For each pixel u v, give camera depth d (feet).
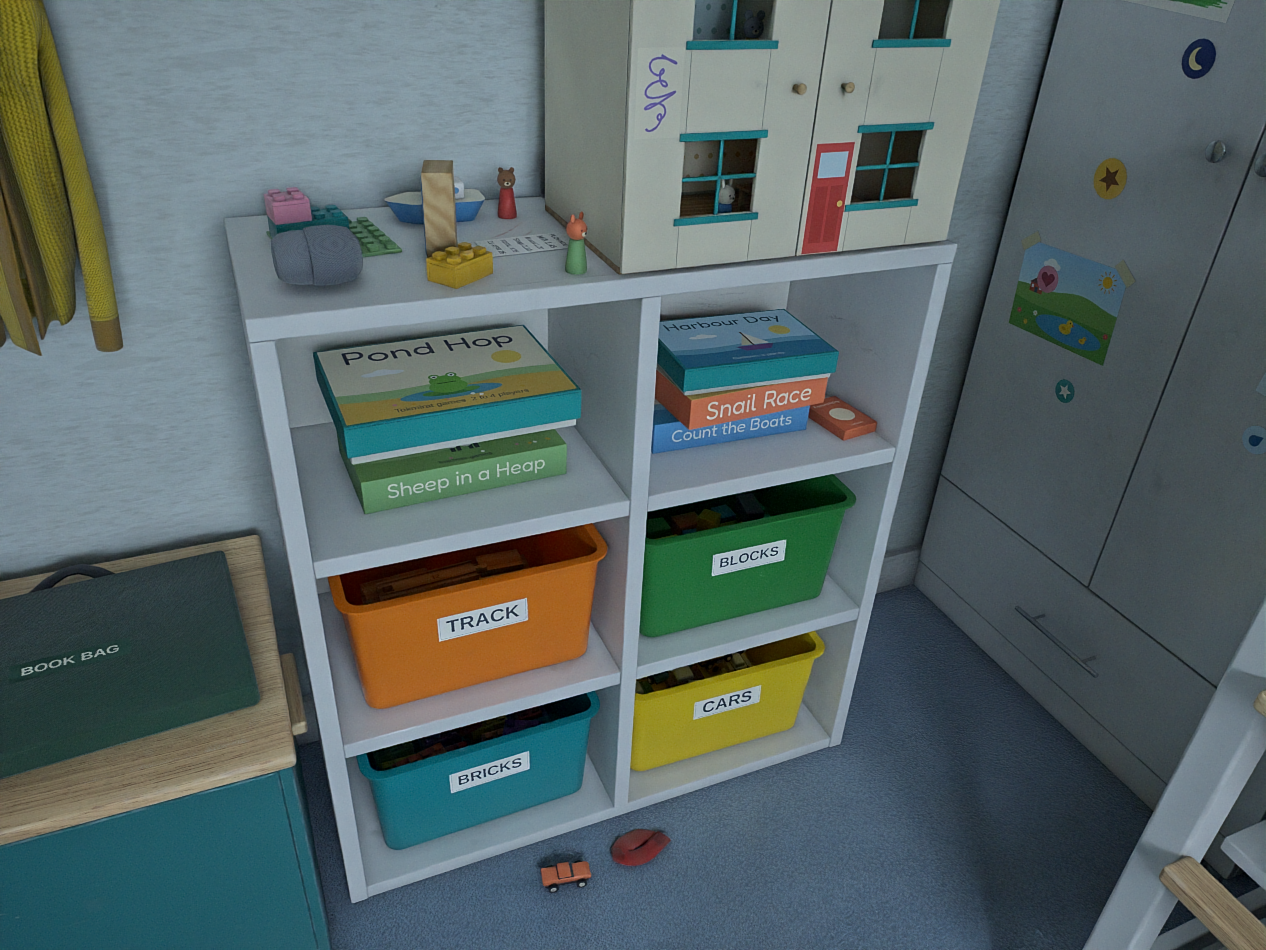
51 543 4.159
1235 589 4.446
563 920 4.432
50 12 3.223
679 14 2.964
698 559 4.388
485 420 3.583
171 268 3.785
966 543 6.128
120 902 3.377
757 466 4.156
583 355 4.103
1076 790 5.233
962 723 5.622
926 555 6.529
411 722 4.063
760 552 4.520
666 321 4.402
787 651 5.422
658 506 3.959
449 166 3.333
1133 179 4.565
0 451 3.879
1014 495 5.659
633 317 3.514
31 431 3.888
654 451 4.199
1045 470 5.400
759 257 3.544
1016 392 5.501
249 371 4.122
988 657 6.128
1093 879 4.756
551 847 4.765
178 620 3.678
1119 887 3.392
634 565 4.067
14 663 3.441
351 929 4.345
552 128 3.747
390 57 3.714
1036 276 5.214
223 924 3.641
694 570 4.420
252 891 3.613
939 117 3.548
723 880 4.652
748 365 4.072
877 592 6.638
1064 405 5.192
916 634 6.287
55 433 3.930
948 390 5.952
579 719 4.569
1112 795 5.216
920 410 5.942
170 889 3.441
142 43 3.371
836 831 4.928
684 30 2.996
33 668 3.423
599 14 3.137
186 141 3.580
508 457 3.858
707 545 4.358
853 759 5.347
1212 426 4.410
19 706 3.269
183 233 3.738
